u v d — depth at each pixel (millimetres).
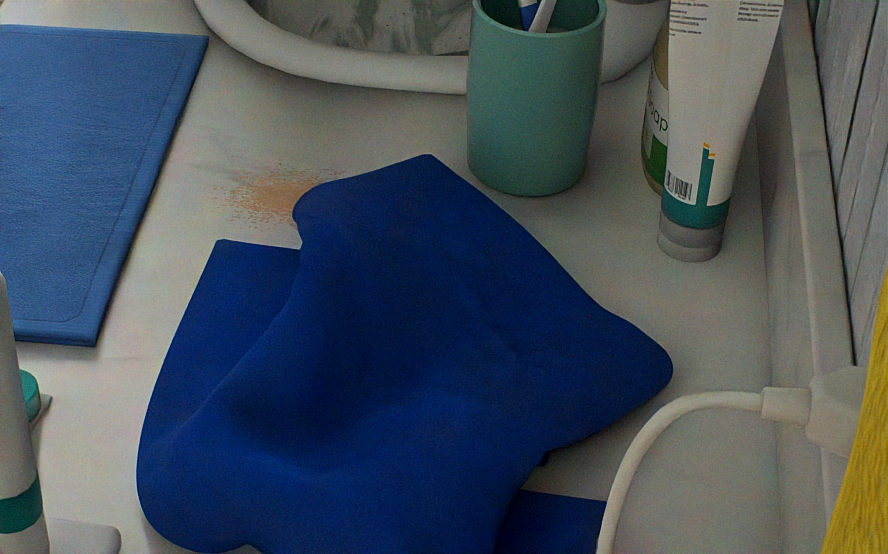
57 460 738
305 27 1273
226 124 957
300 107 975
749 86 818
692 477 750
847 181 751
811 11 912
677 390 796
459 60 1001
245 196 903
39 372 783
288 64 1000
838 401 403
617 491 435
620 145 959
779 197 842
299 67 998
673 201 857
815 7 937
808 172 788
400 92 993
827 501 618
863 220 701
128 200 886
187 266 852
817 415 406
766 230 881
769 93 926
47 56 998
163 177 913
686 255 872
